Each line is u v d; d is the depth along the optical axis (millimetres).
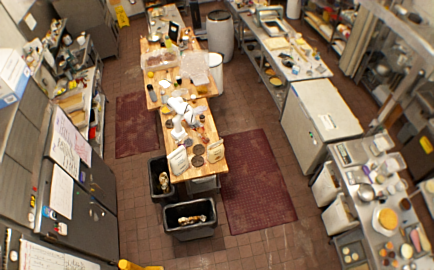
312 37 4216
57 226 1693
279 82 3408
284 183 3008
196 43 3280
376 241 1657
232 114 3679
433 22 1722
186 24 5208
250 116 3591
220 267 2750
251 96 3766
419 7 1825
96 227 2424
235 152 3356
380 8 639
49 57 3131
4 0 2447
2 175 1287
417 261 1463
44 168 1732
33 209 1544
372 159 1969
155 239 3070
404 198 1690
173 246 2985
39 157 1728
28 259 1356
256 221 2881
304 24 4477
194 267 2816
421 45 522
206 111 2663
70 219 1949
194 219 2454
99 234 2457
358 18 2537
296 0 4156
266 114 3549
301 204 2845
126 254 3061
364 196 1847
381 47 2810
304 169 2900
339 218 2104
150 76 3058
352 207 1922
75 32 4227
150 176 2544
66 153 2089
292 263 2572
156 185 2664
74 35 4284
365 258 2148
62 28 3584
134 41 5281
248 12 3663
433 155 2024
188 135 2566
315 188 2675
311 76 2593
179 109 2070
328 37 3766
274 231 2786
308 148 2657
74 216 2027
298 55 2801
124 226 3239
